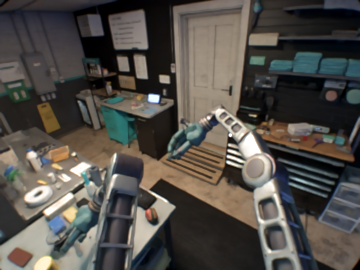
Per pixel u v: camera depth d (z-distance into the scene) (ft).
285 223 1.294
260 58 6.520
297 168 5.989
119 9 9.461
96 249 1.248
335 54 5.274
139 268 4.815
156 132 9.419
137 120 9.558
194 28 8.073
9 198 3.862
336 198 5.728
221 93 8.623
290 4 5.398
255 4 5.771
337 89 5.371
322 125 6.026
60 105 12.649
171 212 3.949
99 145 11.982
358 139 5.567
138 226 3.671
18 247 3.339
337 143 5.476
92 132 13.705
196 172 8.782
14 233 3.574
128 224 1.534
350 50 5.029
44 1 8.183
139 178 1.778
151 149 9.938
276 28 5.870
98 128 14.000
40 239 3.486
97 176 4.567
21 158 5.928
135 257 3.150
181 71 8.860
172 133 10.769
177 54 8.510
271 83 6.467
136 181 1.729
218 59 8.046
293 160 5.957
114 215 1.465
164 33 8.506
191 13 7.461
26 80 10.662
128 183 1.675
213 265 5.407
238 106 7.865
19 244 3.394
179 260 5.585
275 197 1.443
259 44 5.973
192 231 6.417
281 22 5.724
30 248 3.326
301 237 1.381
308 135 6.051
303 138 5.747
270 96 6.514
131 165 1.777
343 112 5.749
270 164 1.611
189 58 8.820
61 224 3.648
